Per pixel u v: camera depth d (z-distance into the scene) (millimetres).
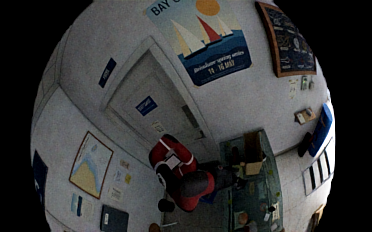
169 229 1762
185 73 632
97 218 810
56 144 456
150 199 1866
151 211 1783
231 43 400
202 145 1464
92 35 233
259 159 664
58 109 469
